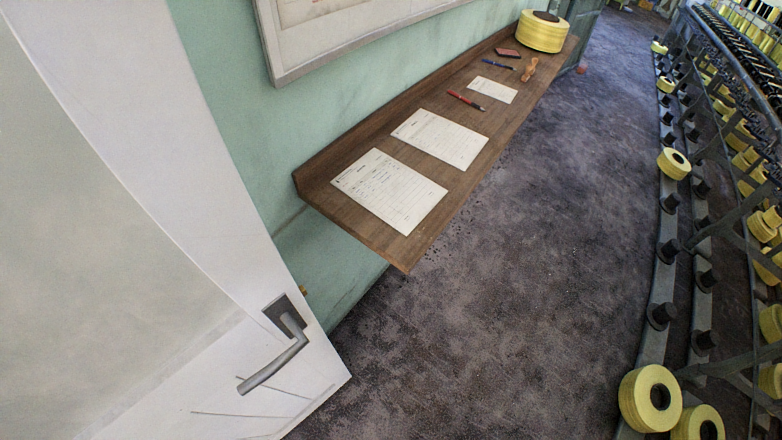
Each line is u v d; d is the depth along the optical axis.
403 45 0.661
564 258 1.603
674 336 1.282
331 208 0.602
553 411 1.132
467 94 0.866
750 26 2.047
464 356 1.303
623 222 1.761
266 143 0.498
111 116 0.131
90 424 0.256
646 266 1.557
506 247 1.650
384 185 0.634
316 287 0.978
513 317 1.408
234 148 0.447
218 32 0.323
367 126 0.704
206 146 0.190
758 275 1.414
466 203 1.835
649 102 2.827
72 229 0.156
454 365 1.279
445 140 0.723
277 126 0.498
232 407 0.534
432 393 1.208
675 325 1.320
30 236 0.237
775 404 0.710
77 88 0.110
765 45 1.630
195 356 0.325
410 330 1.379
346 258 1.059
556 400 1.160
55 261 0.159
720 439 0.788
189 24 0.288
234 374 0.426
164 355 0.302
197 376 0.350
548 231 1.715
